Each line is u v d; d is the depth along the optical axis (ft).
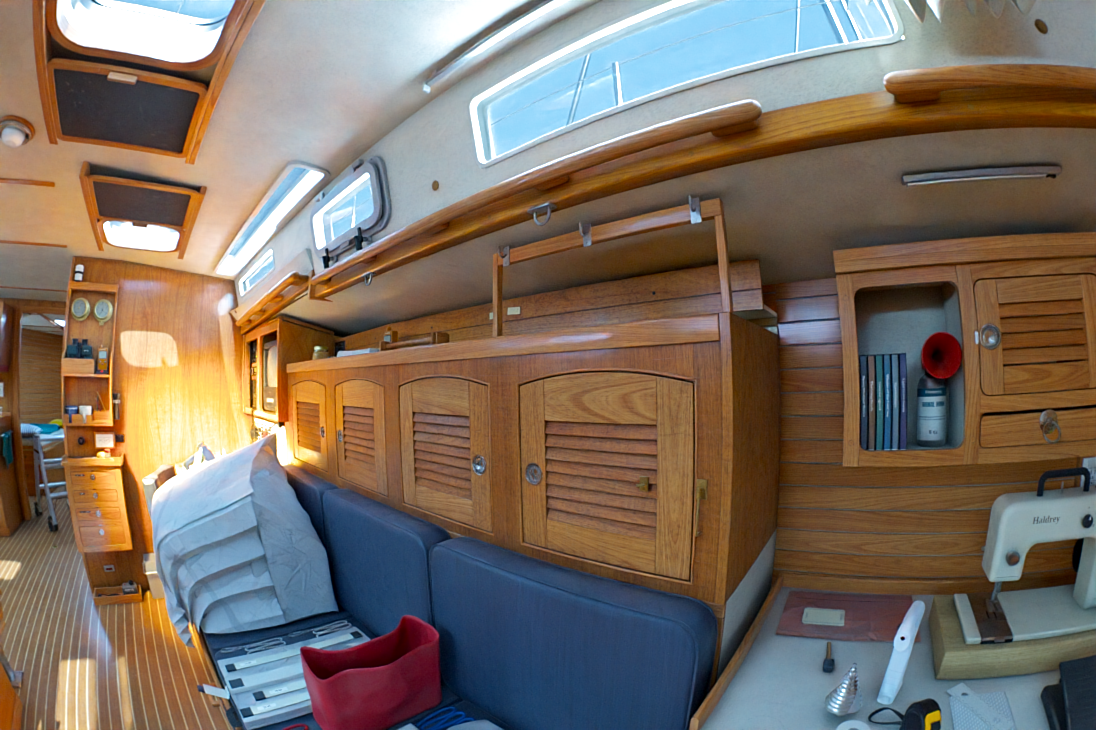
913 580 2.283
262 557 3.519
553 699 2.245
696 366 2.198
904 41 1.196
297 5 1.740
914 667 1.496
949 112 1.152
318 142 3.301
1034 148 1.051
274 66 2.223
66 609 3.266
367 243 3.757
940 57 1.118
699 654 1.781
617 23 1.962
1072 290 1.303
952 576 2.142
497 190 2.499
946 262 1.826
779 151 1.736
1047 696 0.666
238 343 7.492
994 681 1.053
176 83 1.937
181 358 6.481
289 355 6.082
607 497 2.517
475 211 2.859
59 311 6.862
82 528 4.066
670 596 2.142
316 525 4.511
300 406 5.637
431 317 4.962
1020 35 0.790
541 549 2.774
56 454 8.739
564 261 3.302
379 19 2.017
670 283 3.176
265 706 2.116
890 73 1.193
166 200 3.610
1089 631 0.731
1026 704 0.755
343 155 3.580
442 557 2.964
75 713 1.533
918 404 2.340
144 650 3.515
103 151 2.415
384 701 2.304
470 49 2.349
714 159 1.880
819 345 2.976
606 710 2.021
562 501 2.722
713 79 1.784
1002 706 0.853
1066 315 1.363
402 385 3.886
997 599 1.390
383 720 2.299
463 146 2.839
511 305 4.166
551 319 3.859
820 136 1.552
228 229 4.935
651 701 1.874
